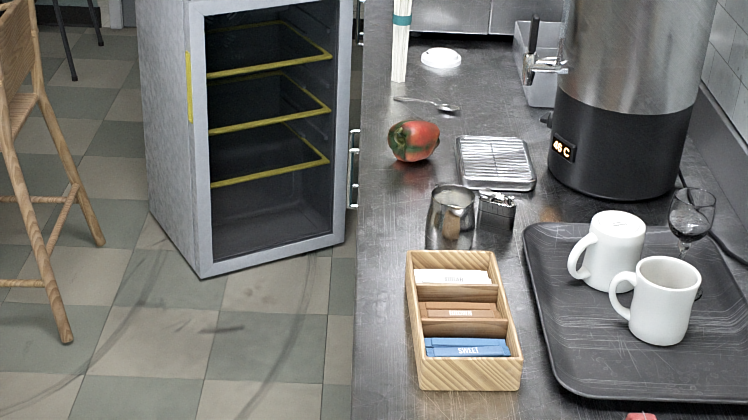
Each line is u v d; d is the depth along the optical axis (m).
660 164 1.684
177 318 2.885
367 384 1.274
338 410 2.581
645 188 1.698
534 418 1.234
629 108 1.620
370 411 1.231
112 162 3.678
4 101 2.478
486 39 2.363
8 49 2.532
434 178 1.757
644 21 1.550
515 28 2.247
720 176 1.779
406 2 2.034
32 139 3.807
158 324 2.857
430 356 1.277
